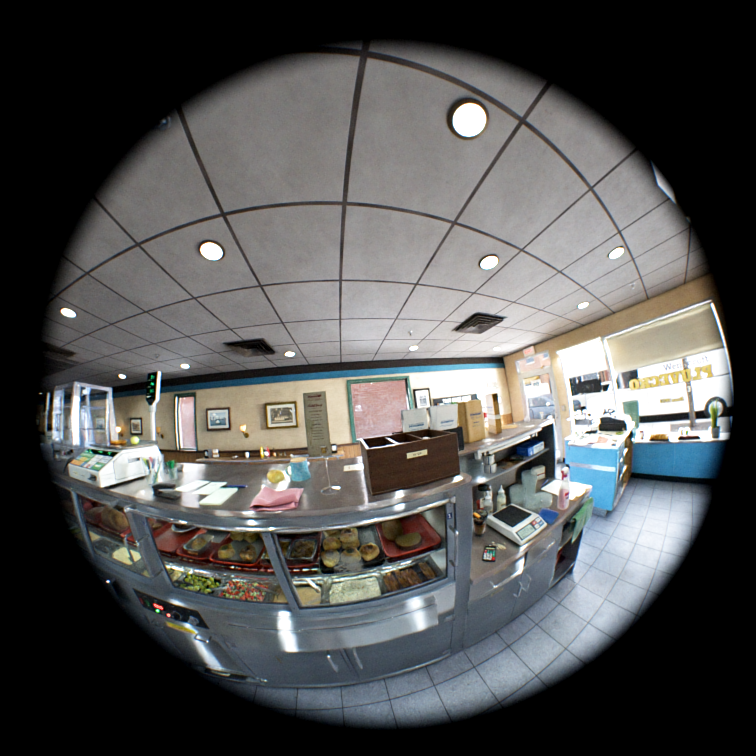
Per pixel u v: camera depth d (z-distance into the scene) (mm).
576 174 299
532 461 1325
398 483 558
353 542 622
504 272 1178
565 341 2627
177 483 486
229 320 1376
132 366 1495
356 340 2444
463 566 506
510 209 625
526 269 1106
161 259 519
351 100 195
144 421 2168
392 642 369
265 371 3059
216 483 574
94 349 730
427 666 360
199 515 351
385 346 2824
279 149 315
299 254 900
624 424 1231
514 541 621
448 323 2165
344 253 966
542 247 846
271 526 416
